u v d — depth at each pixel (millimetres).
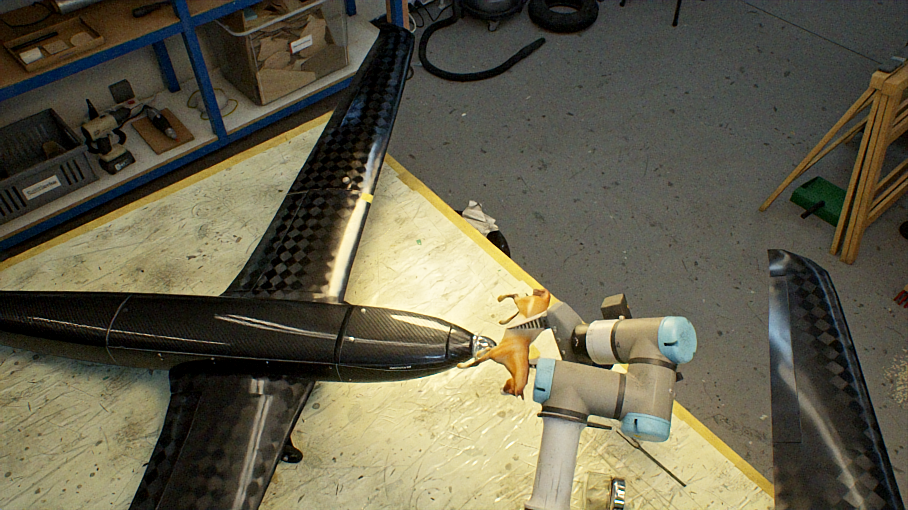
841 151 3323
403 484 1417
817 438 1347
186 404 1402
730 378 2554
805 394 1409
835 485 1285
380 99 1954
